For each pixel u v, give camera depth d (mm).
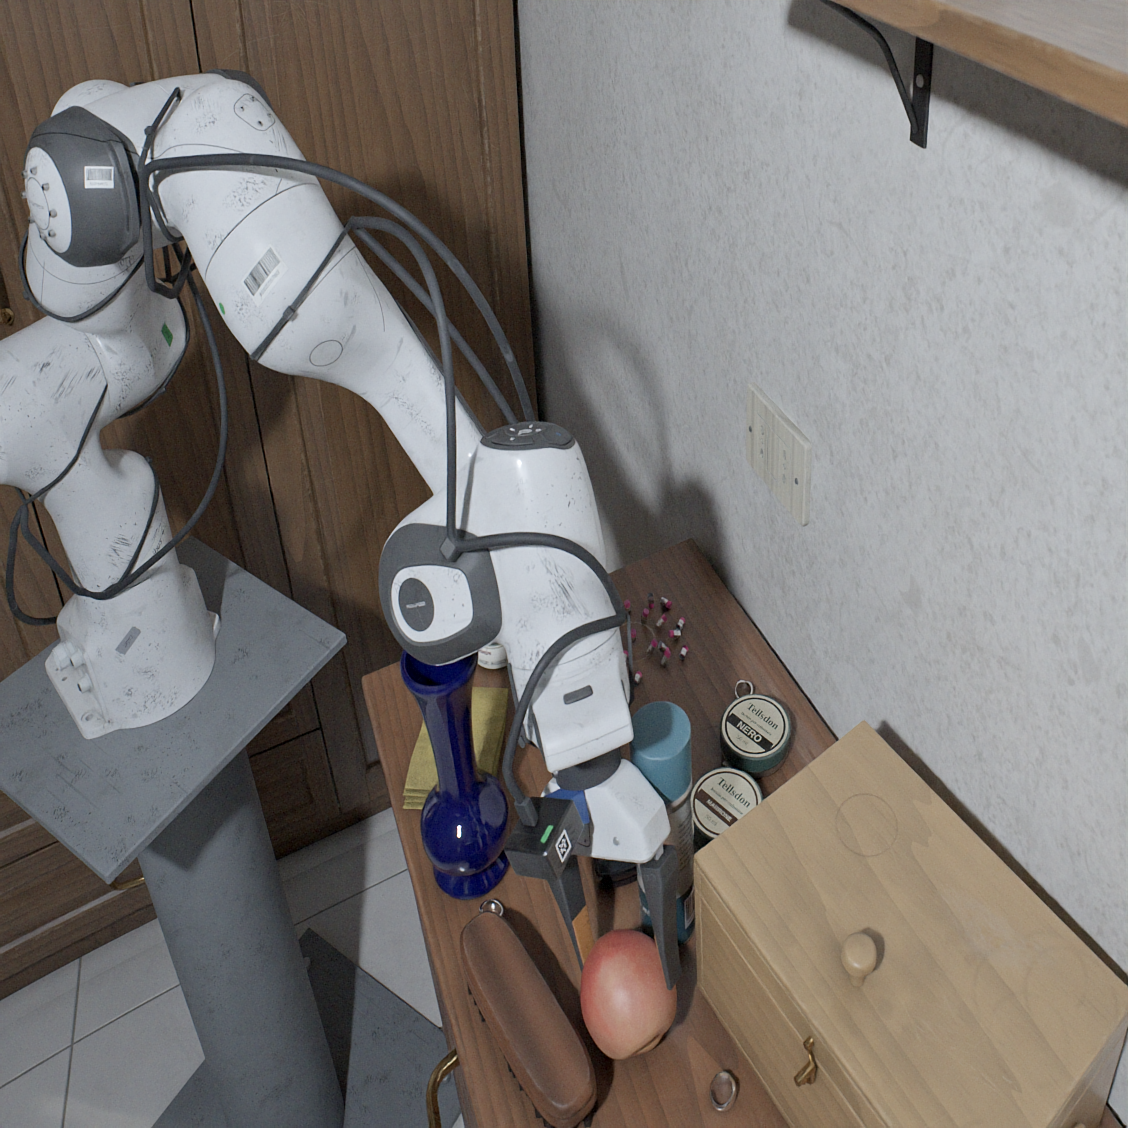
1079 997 619
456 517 670
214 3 1265
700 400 1167
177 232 744
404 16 1431
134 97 711
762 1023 671
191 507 1438
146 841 897
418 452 786
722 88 996
